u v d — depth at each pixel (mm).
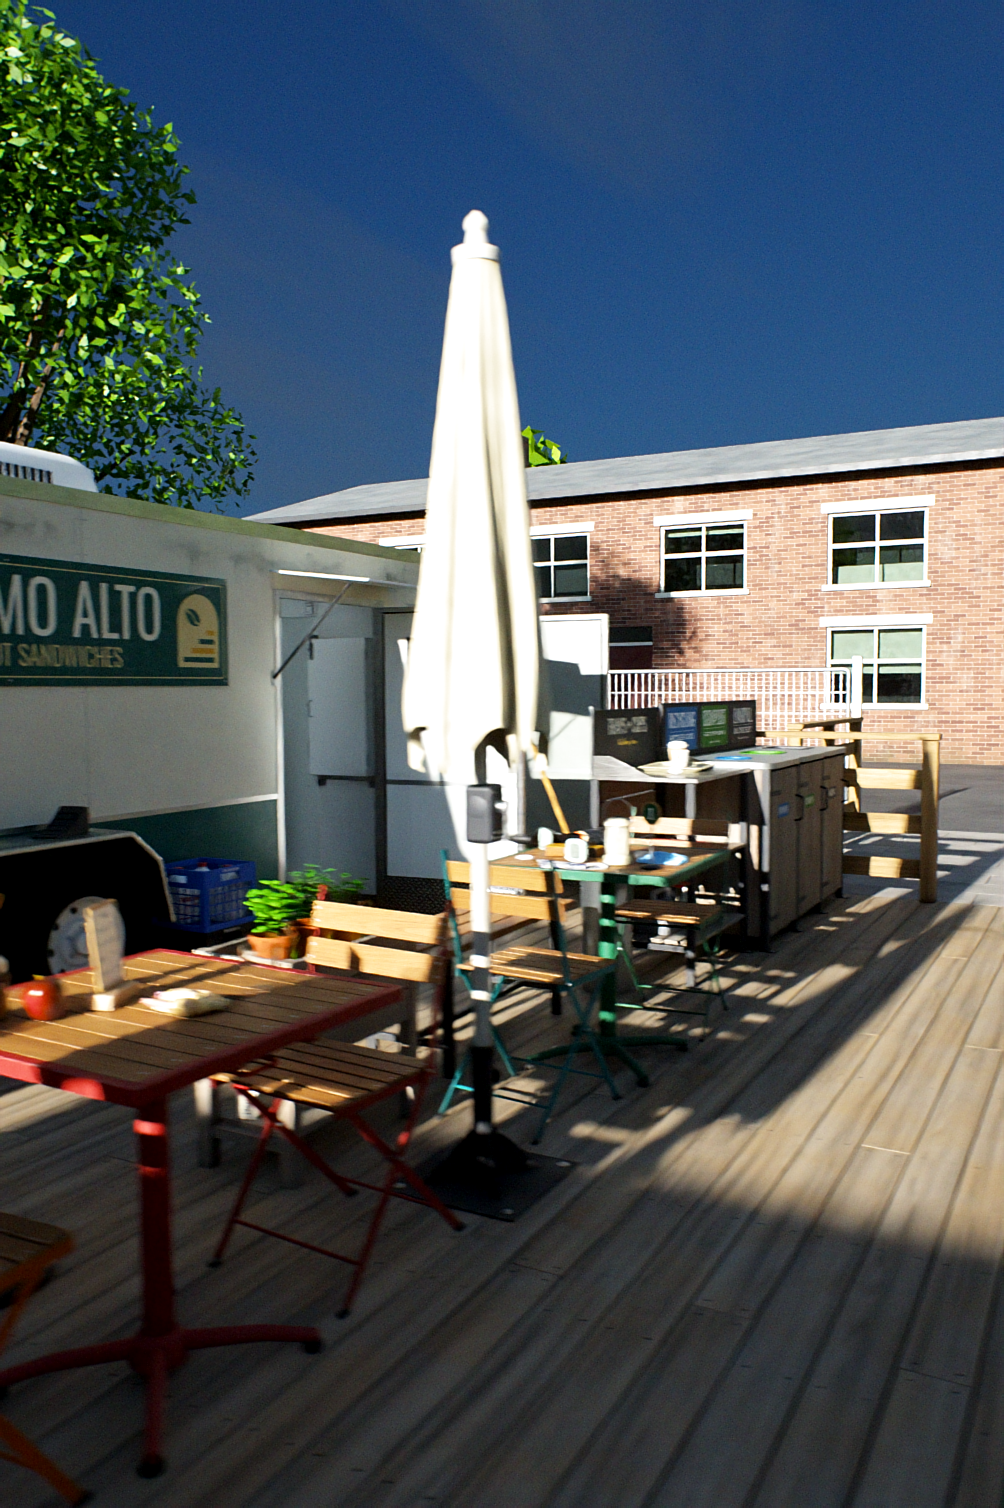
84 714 4873
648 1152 3334
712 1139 3427
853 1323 2434
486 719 2895
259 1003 2231
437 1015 2717
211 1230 2866
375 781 6848
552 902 3431
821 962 5607
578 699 7542
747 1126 3526
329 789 7253
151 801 5221
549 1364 2293
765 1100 3747
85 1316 2476
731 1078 3958
